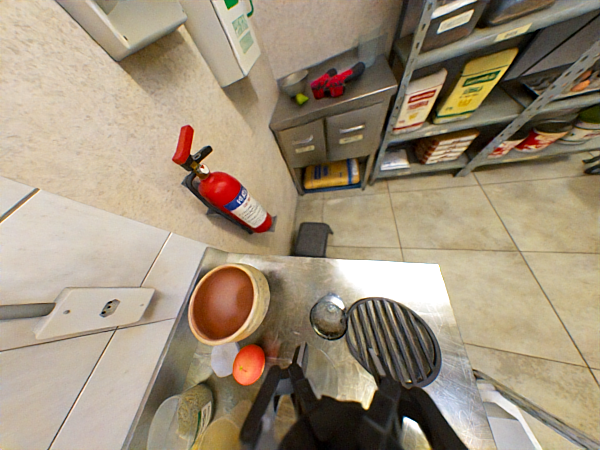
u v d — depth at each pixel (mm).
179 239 411
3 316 185
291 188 1449
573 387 653
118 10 264
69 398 241
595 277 773
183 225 429
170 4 347
